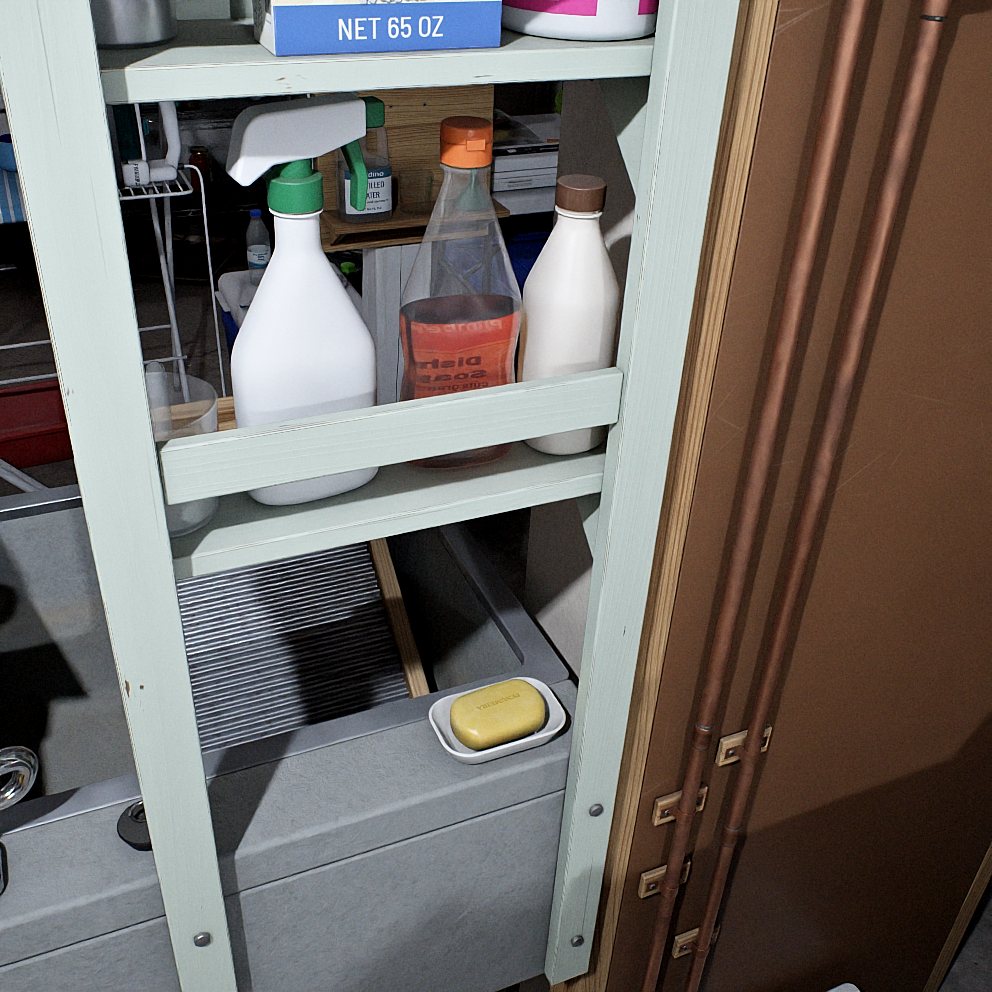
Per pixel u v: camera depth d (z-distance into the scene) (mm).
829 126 691
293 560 1296
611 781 974
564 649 1154
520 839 1000
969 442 963
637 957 1214
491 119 2464
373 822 902
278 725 1222
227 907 884
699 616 936
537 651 1075
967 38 726
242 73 548
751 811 1146
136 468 619
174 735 736
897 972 1556
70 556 1306
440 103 2395
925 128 753
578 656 1123
